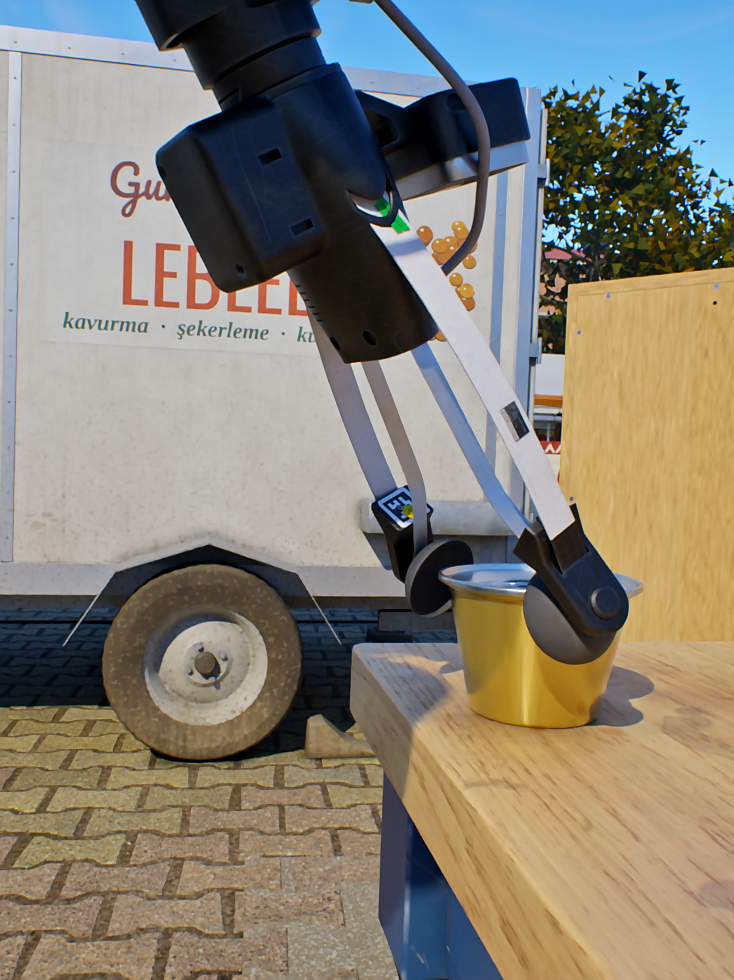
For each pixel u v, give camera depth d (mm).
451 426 334
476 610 370
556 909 224
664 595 1144
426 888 450
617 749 346
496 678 370
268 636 2493
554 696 364
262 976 1503
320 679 3429
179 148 291
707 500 1106
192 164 290
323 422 2653
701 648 538
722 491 1093
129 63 2497
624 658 503
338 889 1804
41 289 2487
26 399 2495
